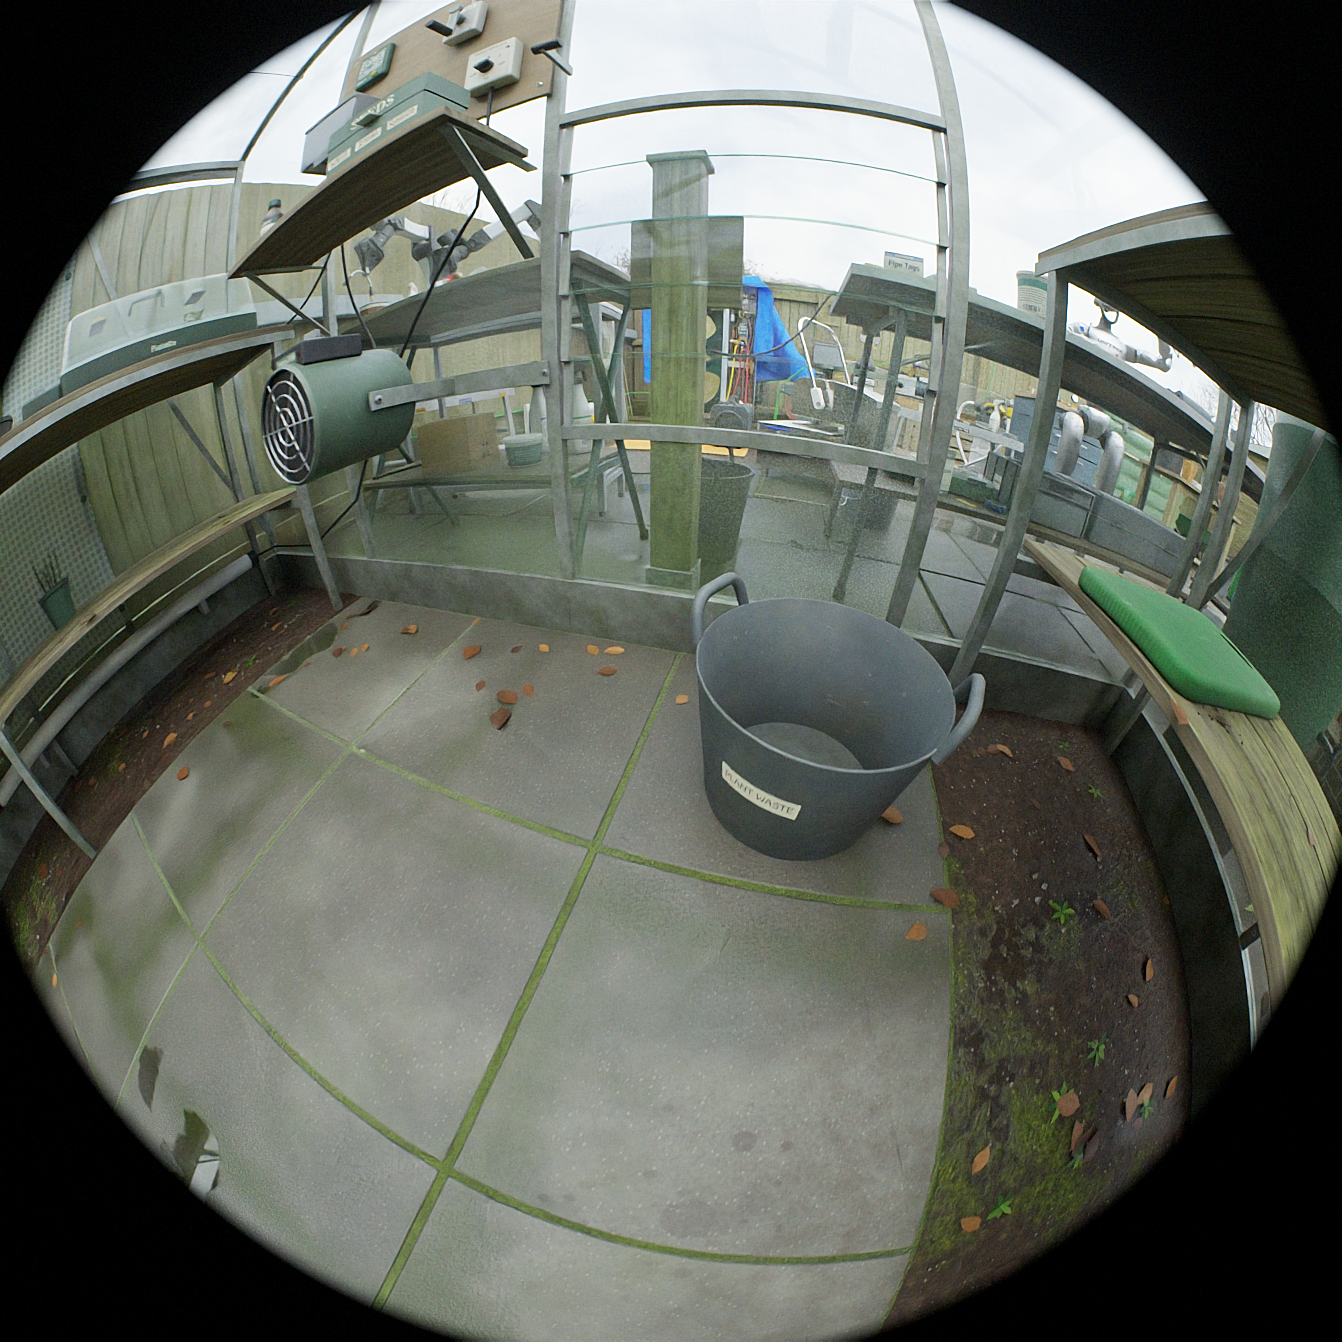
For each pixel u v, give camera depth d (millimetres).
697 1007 349
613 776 603
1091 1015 221
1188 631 241
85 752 415
